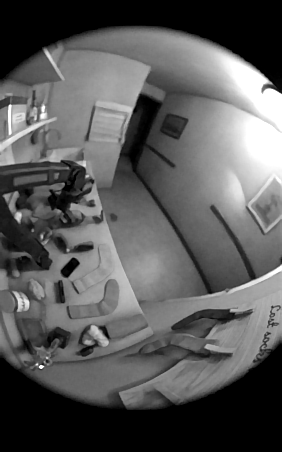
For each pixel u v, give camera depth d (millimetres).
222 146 961
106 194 2096
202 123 1067
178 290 1314
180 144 1569
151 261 1514
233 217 1058
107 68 412
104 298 364
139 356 167
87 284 379
